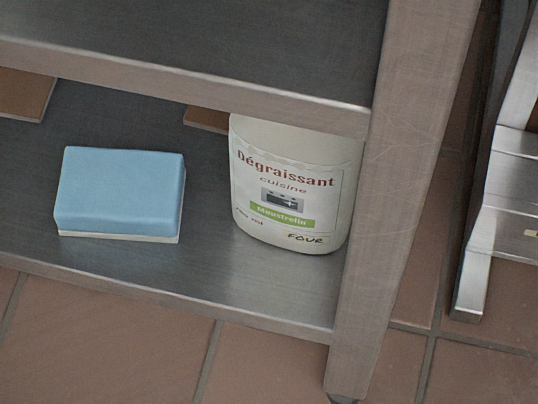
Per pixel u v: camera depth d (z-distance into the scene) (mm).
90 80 593
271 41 575
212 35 576
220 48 572
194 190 895
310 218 807
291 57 570
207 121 917
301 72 565
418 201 612
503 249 1015
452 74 499
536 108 1154
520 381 1002
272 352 1017
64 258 863
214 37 576
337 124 571
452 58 488
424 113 533
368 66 567
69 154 869
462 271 1025
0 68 943
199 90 575
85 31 577
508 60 1147
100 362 1010
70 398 992
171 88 580
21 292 1045
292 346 1020
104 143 916
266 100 568
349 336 820
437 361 1012
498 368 1009
